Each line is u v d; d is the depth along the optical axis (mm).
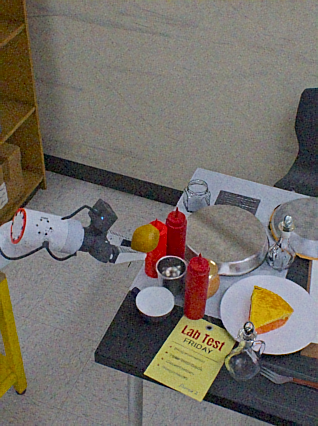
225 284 1748
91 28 2646
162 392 2355
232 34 2437
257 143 2701
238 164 2805
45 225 1427
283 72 2458
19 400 2316
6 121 2743
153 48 2599
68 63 2799
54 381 2376
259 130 2658
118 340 1606
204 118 2720
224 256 1756
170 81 2667
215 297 1714
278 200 2002
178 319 1659
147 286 1735
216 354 1582
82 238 1481
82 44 2711
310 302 1689
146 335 1620
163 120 2804
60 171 3227
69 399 2324
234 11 2377
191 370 1547
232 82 2564
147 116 2822
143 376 1563
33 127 2914
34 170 3088
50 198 3104
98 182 3178
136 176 3067
